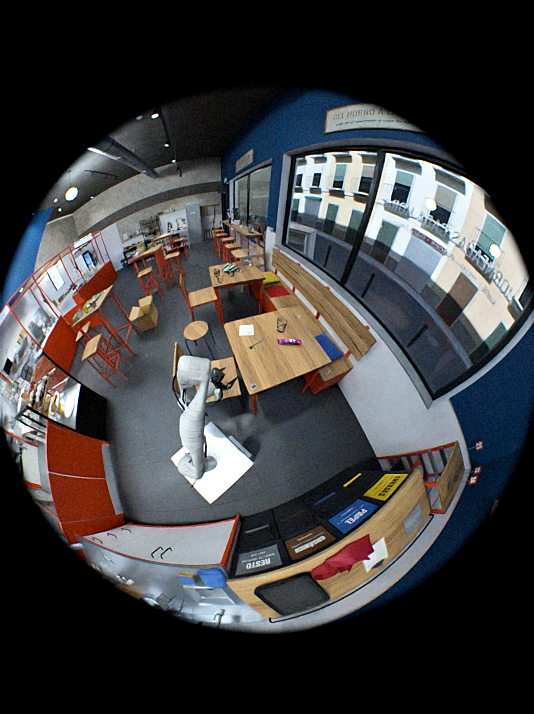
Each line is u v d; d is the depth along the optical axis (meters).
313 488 1.175
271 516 0.865
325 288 1.492
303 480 1.230
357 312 1.261
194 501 1.003
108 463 0.951
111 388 1.538
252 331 1.287
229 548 0.423
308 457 1.373
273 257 2.292
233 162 1.952
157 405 1.541
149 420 1.420
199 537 0.561
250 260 2.026
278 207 1.628
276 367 1.110
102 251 3.121
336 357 1.489
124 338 2.078
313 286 1.742
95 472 0.641
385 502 0.418
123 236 3.351
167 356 1.943
